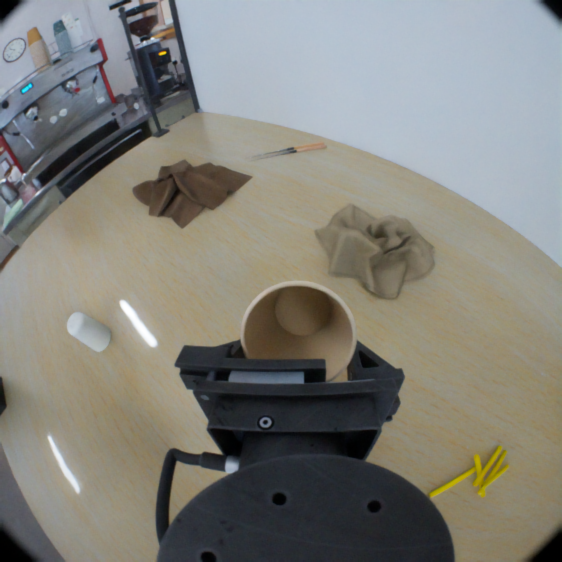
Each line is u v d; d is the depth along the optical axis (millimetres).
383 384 108
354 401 106
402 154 575
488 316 352
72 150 954
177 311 406
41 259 524
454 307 371
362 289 406
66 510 181
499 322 342
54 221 621
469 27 210
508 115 298
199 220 525
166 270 456
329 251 452
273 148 677
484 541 126
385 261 430
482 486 175
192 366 130
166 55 903
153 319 400
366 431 114
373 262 402
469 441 246
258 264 448
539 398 246
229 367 127
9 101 427
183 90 1204
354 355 161
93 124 888
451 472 226
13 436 240
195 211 538
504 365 298
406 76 403
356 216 498
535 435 210
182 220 529
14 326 400
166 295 425
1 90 361
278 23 453
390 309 382
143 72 966
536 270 390
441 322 359
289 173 597
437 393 298
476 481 188
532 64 168
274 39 506
